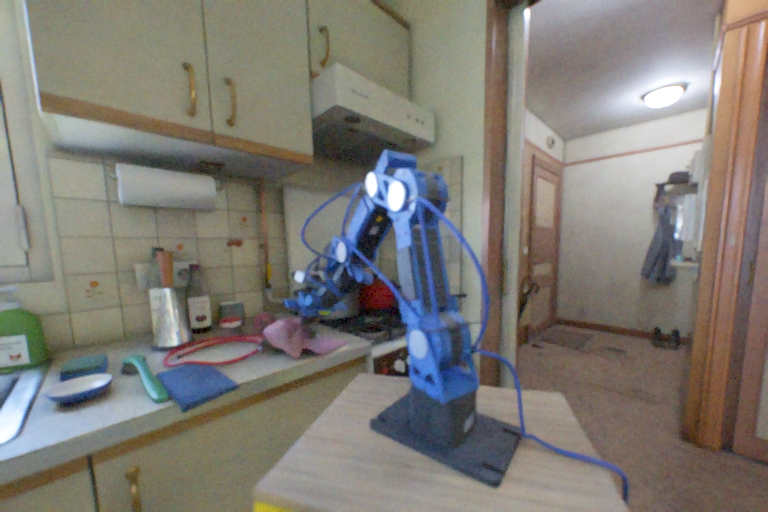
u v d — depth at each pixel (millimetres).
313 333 916
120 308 910
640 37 2032
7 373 676
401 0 1324
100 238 868
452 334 417
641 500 1343
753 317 1530
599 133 3761
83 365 643
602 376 2600
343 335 941
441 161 1241
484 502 330
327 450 417
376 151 1330
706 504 1318
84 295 852
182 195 878
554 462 389
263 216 1166
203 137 775
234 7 810
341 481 362
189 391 561
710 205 1591
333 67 893
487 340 1183
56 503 459
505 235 1216
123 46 659
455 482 358
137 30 673
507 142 1176
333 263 717
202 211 1048
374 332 1037
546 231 3784
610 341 3525
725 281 1569
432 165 1276
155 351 816
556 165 3881
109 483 502
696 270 1856
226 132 816
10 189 768
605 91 2748
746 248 1545
